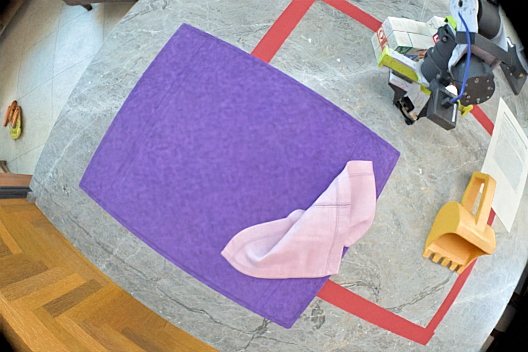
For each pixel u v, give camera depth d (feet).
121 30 1.502
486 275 1.375
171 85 1.459
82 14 4.027
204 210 1.423
